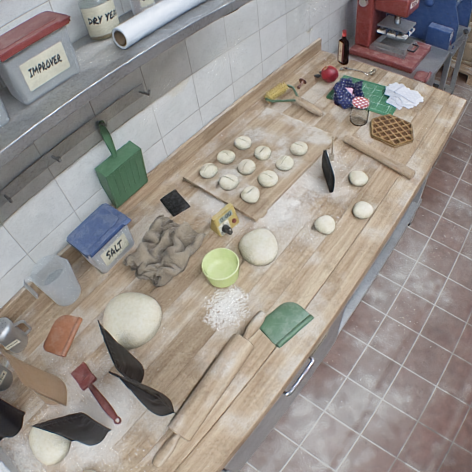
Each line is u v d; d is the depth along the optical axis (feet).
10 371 3.402
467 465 4.773
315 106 5.135
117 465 2.857
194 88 4.514
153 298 3.786
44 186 3.501
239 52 4.827
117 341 3.362
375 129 4.824
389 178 4.377
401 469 4.935
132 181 4.223
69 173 3.673
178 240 3.991
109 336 3.007
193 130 4.865
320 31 6.143
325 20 6.101
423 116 4.998
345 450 5.237
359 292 5.994
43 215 3.638
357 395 5.713
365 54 6.396
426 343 6.044
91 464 2.871
